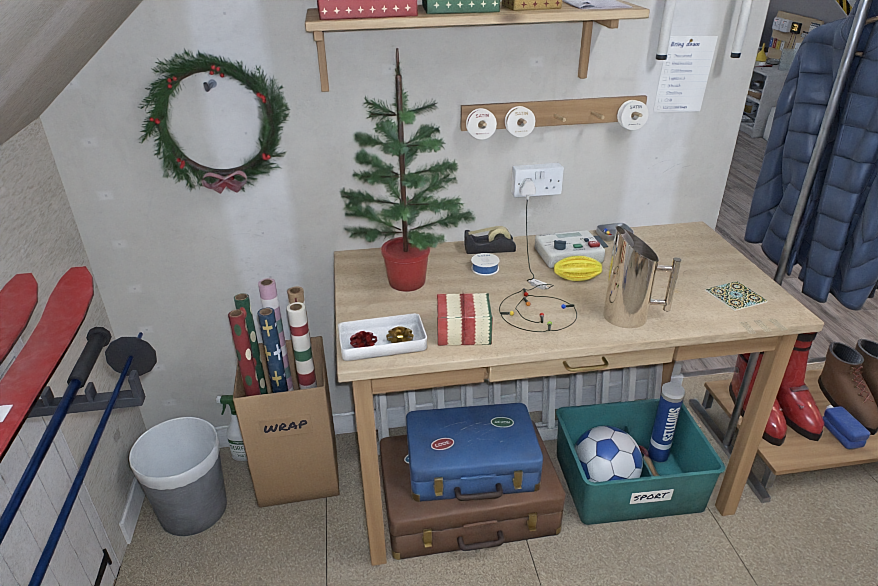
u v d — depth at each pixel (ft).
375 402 7.440
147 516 6.596
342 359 4.815
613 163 6.301
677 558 6.094
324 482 6.649
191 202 5.862
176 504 6.080
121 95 5.298
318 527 6.451
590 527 6.408
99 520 5.752
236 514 6.603
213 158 5.683
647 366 7.793
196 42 5.175
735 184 13.998
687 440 6.859
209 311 6.482
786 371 7.020
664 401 6.703
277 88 5.353
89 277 4.363
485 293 5.100
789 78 5.805
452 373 5.026
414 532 5.939
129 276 6.151
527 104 5.796
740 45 5.596
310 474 6.552
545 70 5.721
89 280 4.345
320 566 6.072
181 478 5.902
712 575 5.936
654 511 6.425
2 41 2.308
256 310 6.559
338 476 7.022
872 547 6.168
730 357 8.743
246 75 5.211
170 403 7.005
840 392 7.167
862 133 5.089
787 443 6.829
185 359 6.738
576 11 4.817
